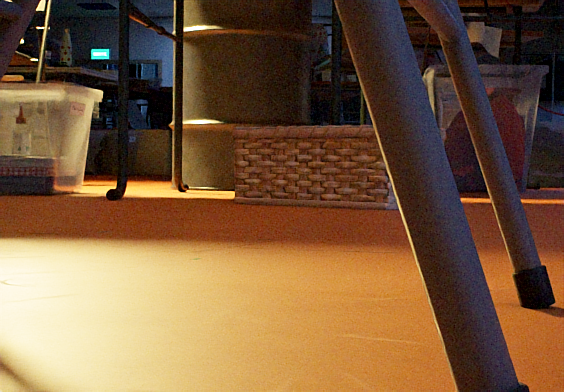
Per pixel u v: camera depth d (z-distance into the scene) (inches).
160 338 20.76
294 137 85.83
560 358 19.13
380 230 55.59
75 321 22.82
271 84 128.72
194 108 129.87
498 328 11.78
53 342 20.15
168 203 88.10
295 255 39.85
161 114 490.24
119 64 95.65
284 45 129.54
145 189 131.36
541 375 17.56
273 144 87.52
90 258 37.59
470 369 11.61
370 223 62.05
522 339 21.18
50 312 24.12
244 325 22.55
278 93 129.23
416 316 24.21
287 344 20.25
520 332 22.07
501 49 213.44
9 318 23.13
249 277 32.01
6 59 30.65
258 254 40.09
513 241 25.94
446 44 26.34
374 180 80.96
